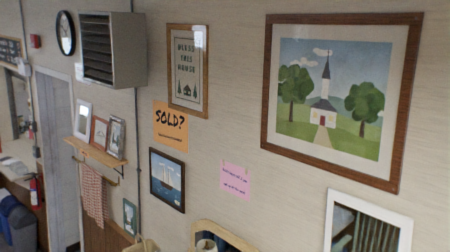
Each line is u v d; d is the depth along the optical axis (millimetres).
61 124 4447
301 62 1599
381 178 1417
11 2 4284
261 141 1812
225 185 2084
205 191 2231
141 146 2710
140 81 2305
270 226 1879
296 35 1600
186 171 2345
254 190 1926
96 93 3117
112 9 2726
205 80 2055
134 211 2859
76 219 4788
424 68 1272
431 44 1248
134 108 2706
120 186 3040
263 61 1762
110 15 2097
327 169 1565
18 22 4233
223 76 1976
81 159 3543
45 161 4308
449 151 1255
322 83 1540
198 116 2145
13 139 5684
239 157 1973
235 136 1973
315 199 1657
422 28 1260
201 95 2119
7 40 4576
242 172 1971
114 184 2928
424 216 1340
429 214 1327
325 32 1501
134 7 2511
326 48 1506
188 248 2281
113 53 2143
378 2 1348
